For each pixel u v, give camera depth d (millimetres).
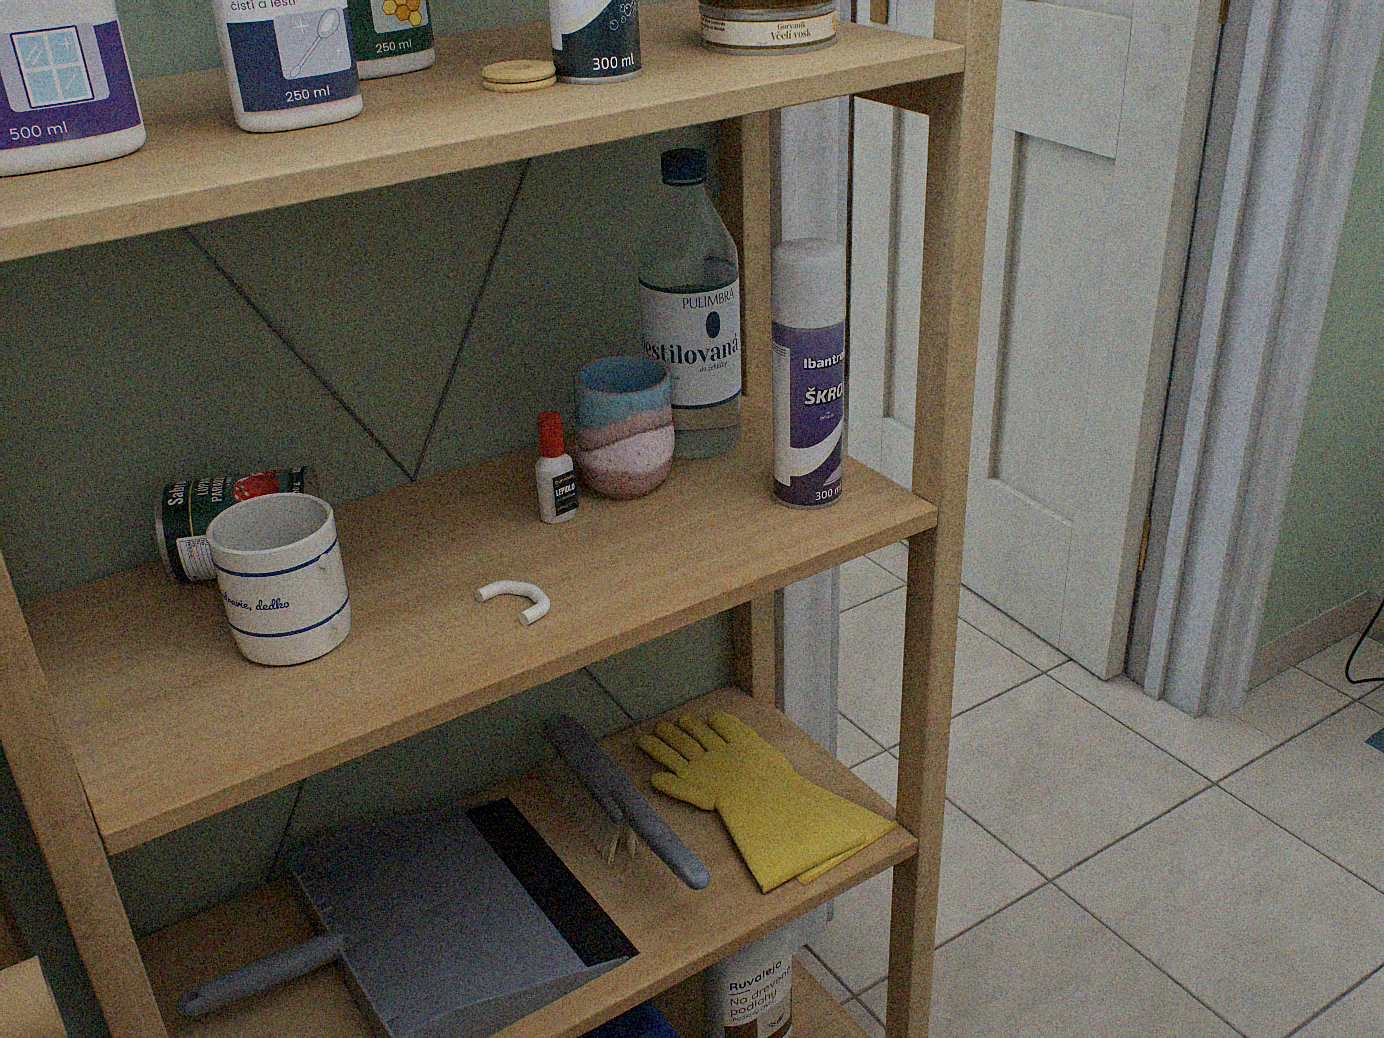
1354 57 1604
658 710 1417
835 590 1495
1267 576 1979
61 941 1134
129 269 947
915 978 1335
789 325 995
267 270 1001
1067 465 2109
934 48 883
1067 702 2125
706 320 1084
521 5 1027
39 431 957
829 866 1206
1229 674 2044
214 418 1024
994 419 2220
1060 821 1893
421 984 1109
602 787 1225
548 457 1039
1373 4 1582
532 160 1083
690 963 1125
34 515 979
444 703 871
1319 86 1610
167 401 999
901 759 1224
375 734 850
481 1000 1045
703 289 1071
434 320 1093
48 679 908
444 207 1058
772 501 1082
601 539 1040
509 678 892
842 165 1260
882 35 929
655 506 1082
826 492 1063
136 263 948
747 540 1030
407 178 715
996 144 2026
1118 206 1850
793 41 881
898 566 2493
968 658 2236
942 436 1036
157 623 962
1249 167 1703
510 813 1287
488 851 1240
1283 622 2107
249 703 876
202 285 979
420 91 830
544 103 788
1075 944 1700
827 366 1009
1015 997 1632
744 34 880
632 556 1017
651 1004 1313
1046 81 1901
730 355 1114
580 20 809
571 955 1128
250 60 727
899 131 2237
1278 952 1676
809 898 1181
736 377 1131
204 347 998
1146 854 1832
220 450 1037
